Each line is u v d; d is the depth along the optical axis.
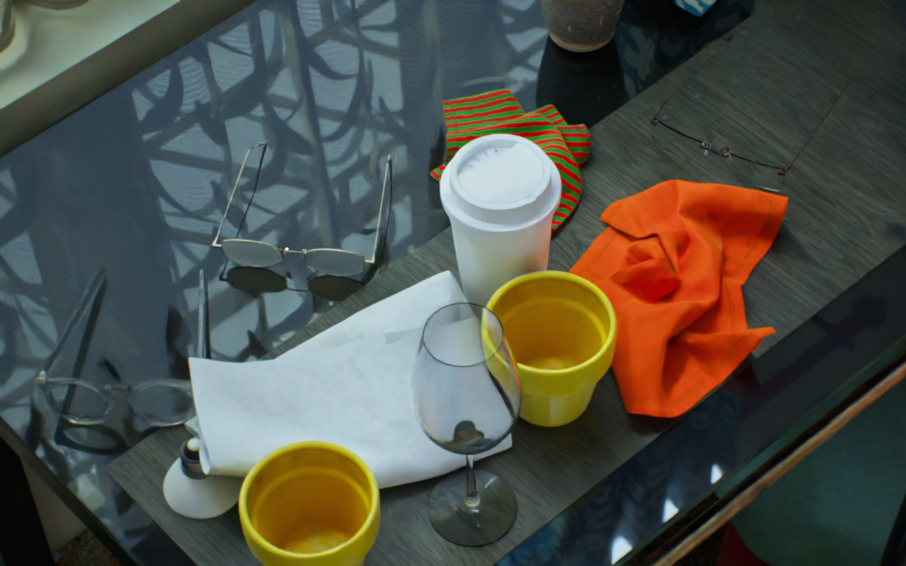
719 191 1.874
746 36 2.051
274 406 1.759
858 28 2.052
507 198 1.734
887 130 1.974
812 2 2.074
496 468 1.769
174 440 1.797
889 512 2.089
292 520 1.717
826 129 1.977
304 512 1.718
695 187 1.878
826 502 2.126
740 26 2.059
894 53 2.030
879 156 1.955
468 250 1.781
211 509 1.746
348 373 1.783
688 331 1.841
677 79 2.021
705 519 1.896
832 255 1.889
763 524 2.193
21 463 2.195
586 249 1.903
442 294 1.814
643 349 1.781
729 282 1.849
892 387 1.987
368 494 1.668
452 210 1.750
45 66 2.034
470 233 1.754
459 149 1.942
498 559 1.717
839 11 2.066
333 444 1.672
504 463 1.772
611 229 1.914
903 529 1.873
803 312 1.853
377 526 1.648
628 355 1.783
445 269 1.896
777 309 1.856
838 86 2.008
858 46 2.038
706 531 1.893
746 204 1.872
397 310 1.812
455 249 1.817
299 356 1.791
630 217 1.899
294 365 1.787
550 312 1.790
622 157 1.966
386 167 1.936
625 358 1.785
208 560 1.727
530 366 1.818
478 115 2.003
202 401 1.730
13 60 2.040
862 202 1.924
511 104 2.000
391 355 1.774
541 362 1.819
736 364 1.808
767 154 1.962
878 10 2.065
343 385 1.780
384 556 1.723
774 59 2.032
